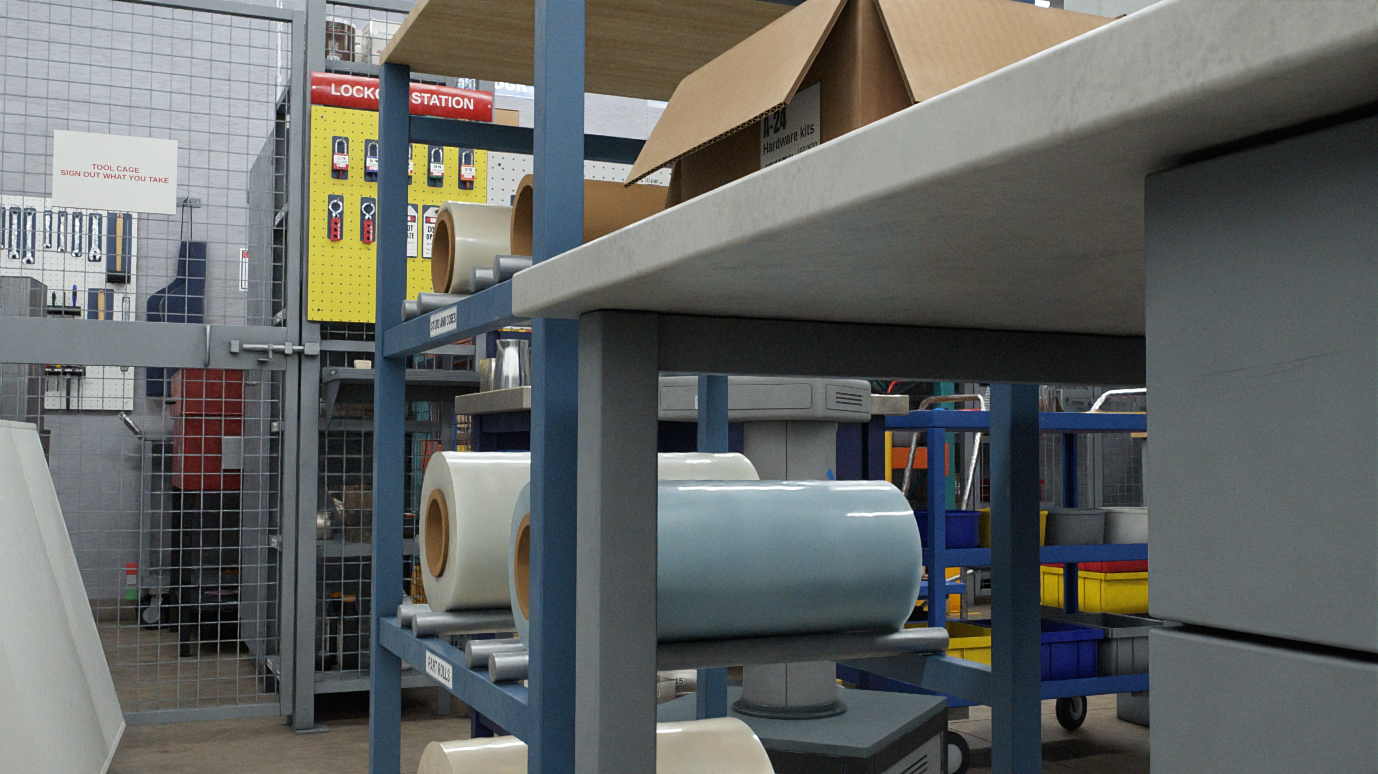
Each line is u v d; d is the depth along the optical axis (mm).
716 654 1214
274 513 4348
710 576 1188
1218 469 415
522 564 1238
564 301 877
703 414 1794
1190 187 429
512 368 2885
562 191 1029
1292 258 391
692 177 945
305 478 3722
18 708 2175
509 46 1565
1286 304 393
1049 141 426
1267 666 396
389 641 1541
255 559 4614
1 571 2334
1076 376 1088
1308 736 382
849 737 2219
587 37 1530
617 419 918
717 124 811
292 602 3695
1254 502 402
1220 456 415
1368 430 367
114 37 6166
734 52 877
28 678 2298
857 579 1250
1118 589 5210
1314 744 380
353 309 3775
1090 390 7167
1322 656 381
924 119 490
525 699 1071
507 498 1428
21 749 2174
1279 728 392
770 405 2363
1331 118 390
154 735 3638
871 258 676
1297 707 386
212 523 6254
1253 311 404
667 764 1490
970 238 611
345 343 3791
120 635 5592
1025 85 436
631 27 1494
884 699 2562
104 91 6140
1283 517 392
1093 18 805
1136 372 1113
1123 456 7271
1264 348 400
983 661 3169
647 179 3354
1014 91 441
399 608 1495
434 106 3907
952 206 532
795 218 580
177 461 5383
